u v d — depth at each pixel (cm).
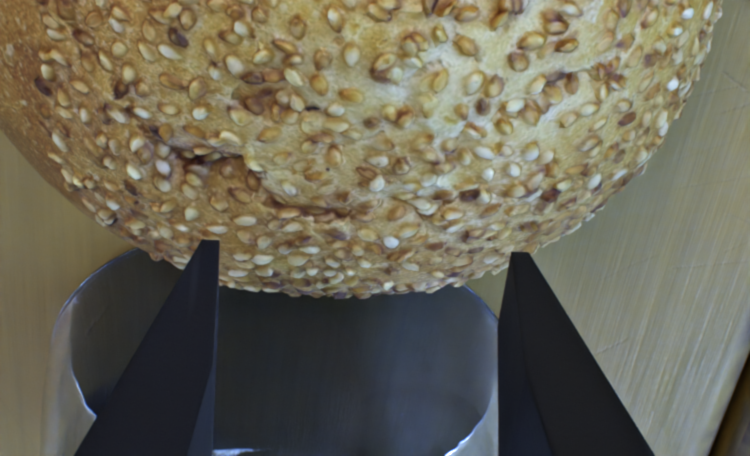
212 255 17.1
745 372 27.7
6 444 28.6
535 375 16.2
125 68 18.1
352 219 19.1
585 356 16.4
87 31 18.1
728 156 23.6
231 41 17.6
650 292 25.5
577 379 16.2
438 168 18.4
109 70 18.2
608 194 20.4
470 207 19.0
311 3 17.3
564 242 24.8
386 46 17.5
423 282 20.6
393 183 18.7
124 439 15.3
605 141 18.9
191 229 19.5
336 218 19.2
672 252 24.9
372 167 18.5
